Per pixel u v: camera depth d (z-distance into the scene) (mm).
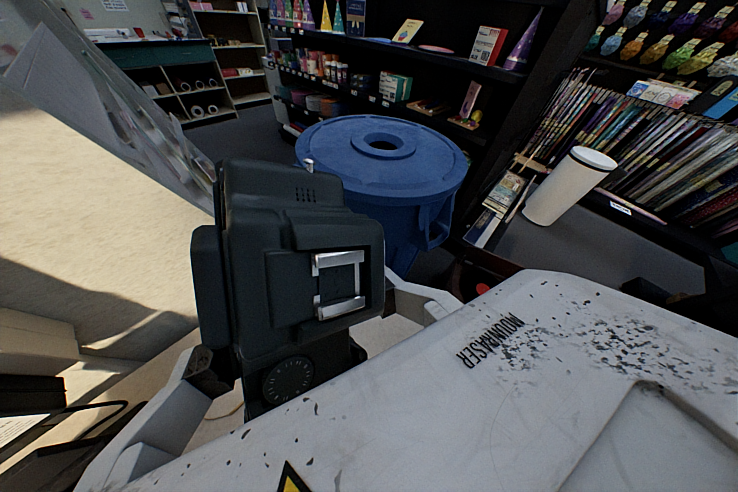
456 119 1122
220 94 2783
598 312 52
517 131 994
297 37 1843
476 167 1431
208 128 2549
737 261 1612
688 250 1777
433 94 1341
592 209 2153
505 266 992
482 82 1116
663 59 1526
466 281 1171
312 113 1791
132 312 188
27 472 105
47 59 299
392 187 565
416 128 888
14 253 110
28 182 101
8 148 90
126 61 1770
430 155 727
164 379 200
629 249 1808
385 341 252
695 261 1780
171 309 221
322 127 799
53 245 122
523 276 71
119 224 144
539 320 54
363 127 835
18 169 96
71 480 127
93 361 176
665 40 1378
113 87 614
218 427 182
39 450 108
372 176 598
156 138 616
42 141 97
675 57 1366
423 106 1245
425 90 1361
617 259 1699
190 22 1951
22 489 108
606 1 679
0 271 110
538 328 52
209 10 2159
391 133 787
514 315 57
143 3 1975
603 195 2139
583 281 61
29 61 223
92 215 129
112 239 145
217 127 2586
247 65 3005
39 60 260
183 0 1819
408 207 610
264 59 2062
